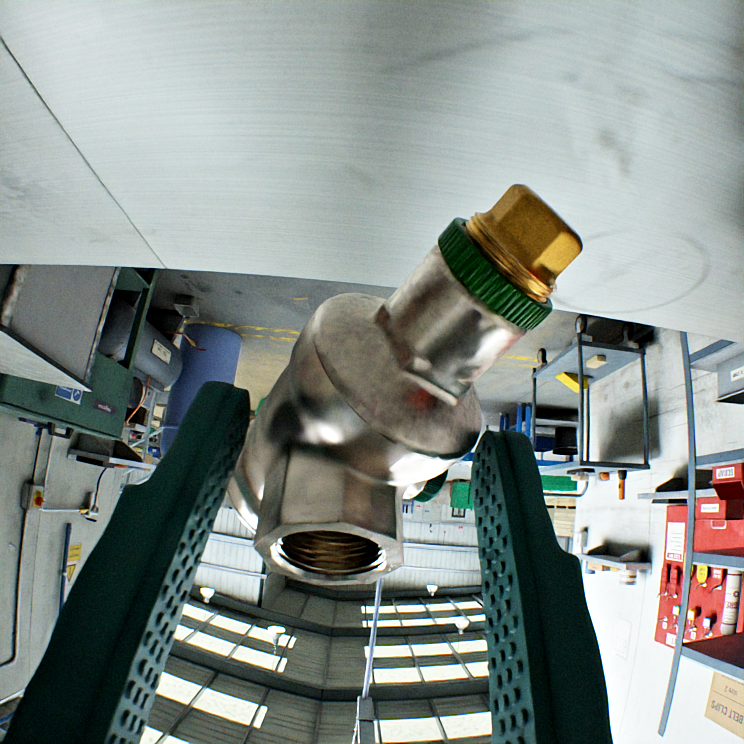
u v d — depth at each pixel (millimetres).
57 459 2049
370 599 19991
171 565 64
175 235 176
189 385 2884
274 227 165
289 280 2221
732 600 954
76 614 52
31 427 1827
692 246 131
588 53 75
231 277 2251
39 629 1791
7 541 1626
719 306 165
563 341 2528
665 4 57
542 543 75
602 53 73
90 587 56
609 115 90
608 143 99
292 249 181
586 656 56
